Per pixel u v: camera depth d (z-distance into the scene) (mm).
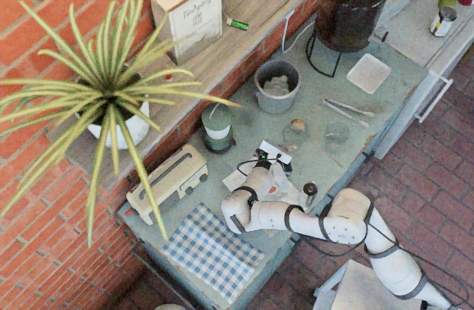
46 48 900
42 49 838
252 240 1581
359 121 1720
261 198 1408
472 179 2567
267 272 2092
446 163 2603
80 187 1337
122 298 2347
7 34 808
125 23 1036
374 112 1756
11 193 1101
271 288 2361
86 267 1746
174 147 1684
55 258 1503
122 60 825
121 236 1824
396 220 2486
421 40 1896
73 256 1593
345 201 1145
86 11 921
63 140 851
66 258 1560
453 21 1809
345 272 1646
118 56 904
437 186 2553
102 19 906
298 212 1214
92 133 1056
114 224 1697
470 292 2350
